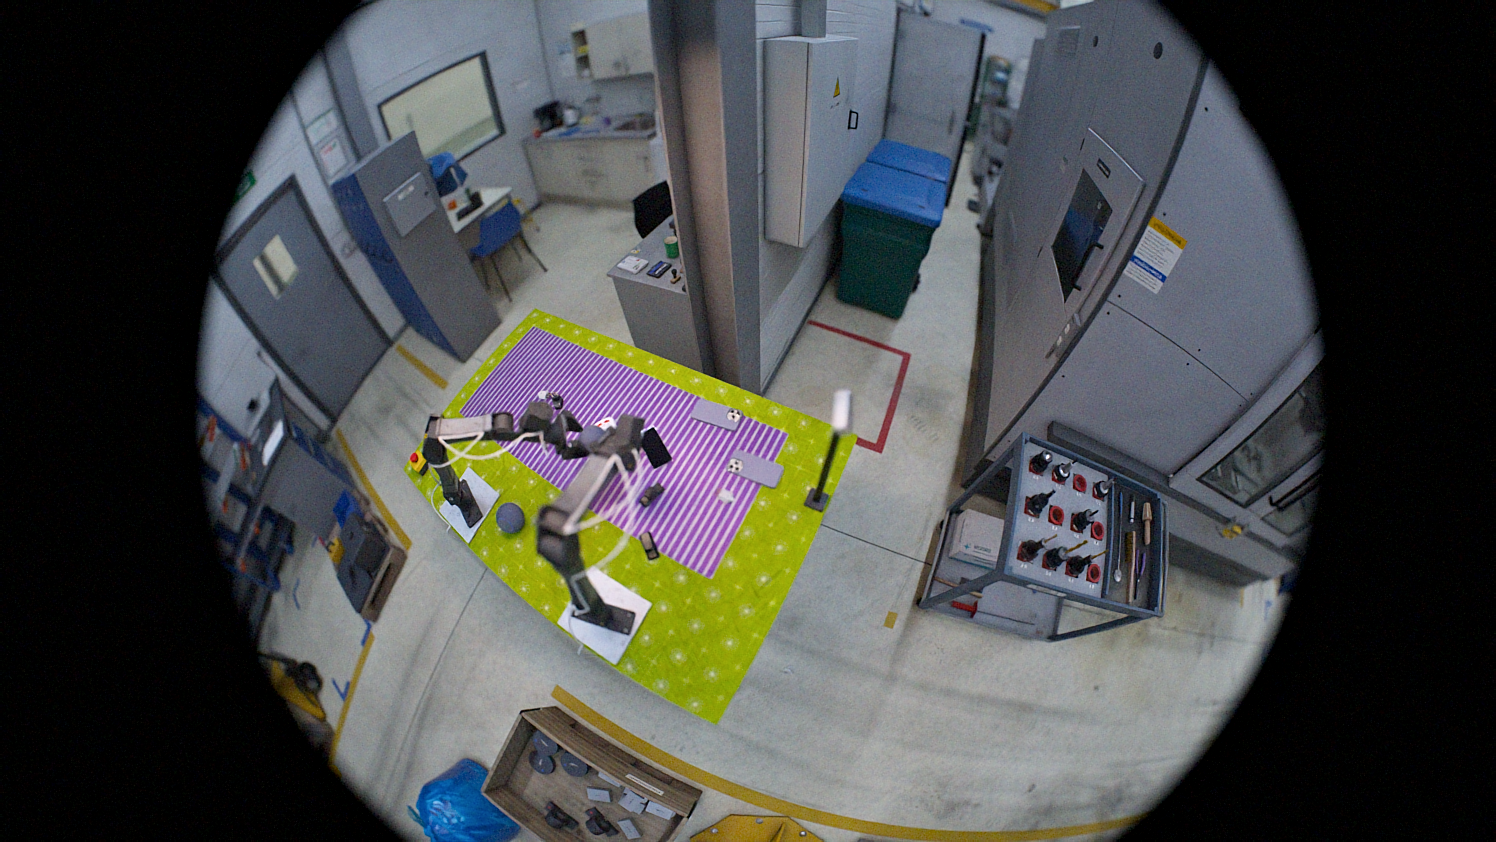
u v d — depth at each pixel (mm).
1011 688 1366
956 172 3137
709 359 1827
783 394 2391
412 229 1724
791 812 1103
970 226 3602
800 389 2411
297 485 1280
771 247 1643
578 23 2416
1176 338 760
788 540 1116
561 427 1037
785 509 1170
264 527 1343
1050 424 1315
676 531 1130
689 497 1192
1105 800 730
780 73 957
